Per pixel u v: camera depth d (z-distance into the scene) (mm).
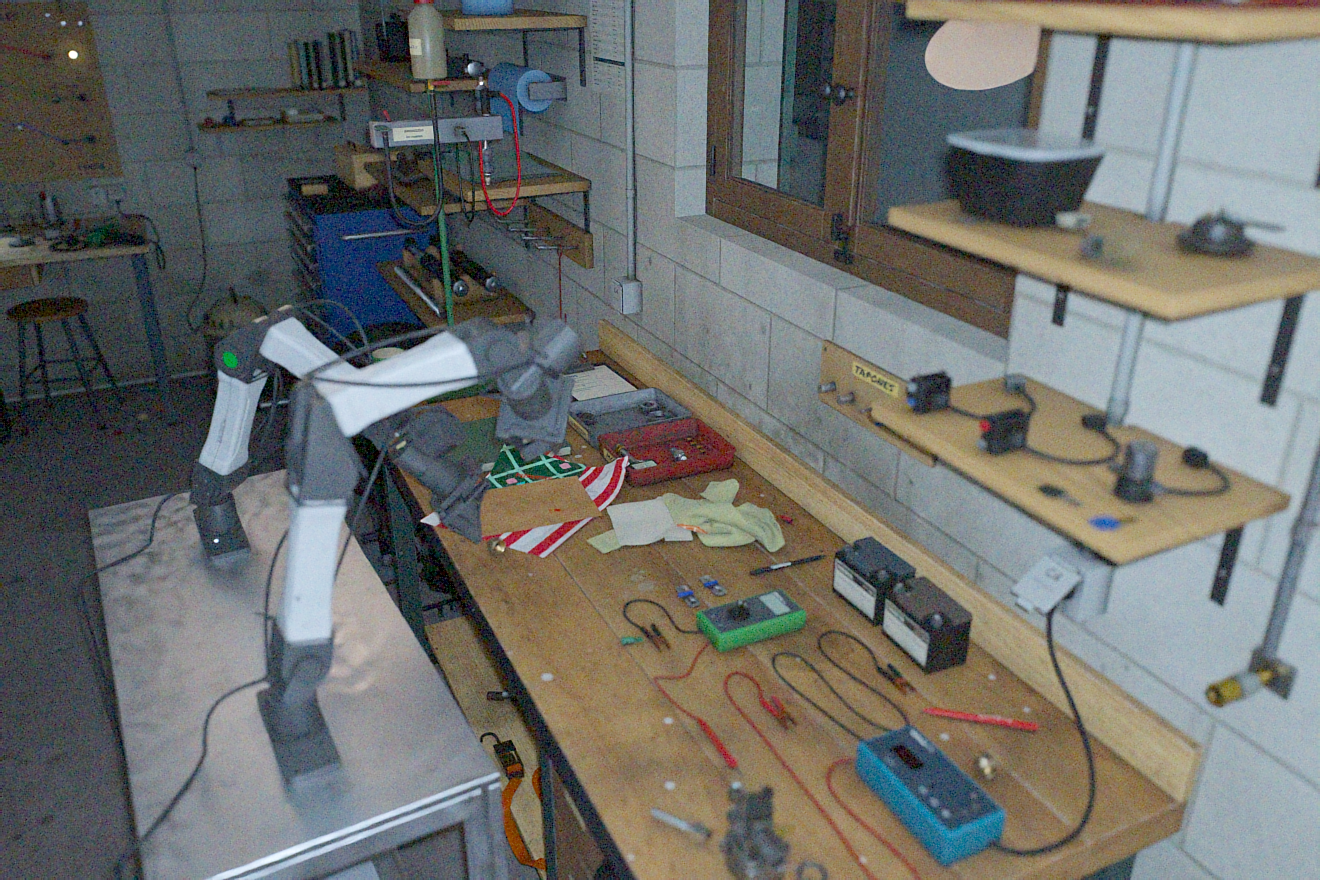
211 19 4502
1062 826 1224
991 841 1179
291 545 1283
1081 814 1241
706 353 2218
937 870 1164
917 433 1226
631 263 2447
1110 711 1330
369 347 1306
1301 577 1082
